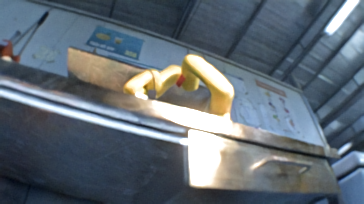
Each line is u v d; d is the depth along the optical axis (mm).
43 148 464
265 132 471
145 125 390
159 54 1638
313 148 515
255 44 2624
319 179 454
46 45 1218
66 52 1253
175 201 418
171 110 399
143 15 2320
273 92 2004
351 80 3117
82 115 354
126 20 2353
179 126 393
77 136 420
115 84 1084
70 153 476
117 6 2215
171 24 2424
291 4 2214
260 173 393
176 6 2257
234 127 439
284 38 2551
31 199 668
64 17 1481
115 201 751
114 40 1530
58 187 672
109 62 980
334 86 3219
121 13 2267
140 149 454
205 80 755
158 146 445
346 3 1796
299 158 474
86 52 937
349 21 2292
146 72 843
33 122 386
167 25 2431
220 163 372
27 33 1211
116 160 494
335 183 507
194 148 372
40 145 454
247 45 2661
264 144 449
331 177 480
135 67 1007
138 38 1671
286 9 2266
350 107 3618
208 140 397
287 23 2407
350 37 2445
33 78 314
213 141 400
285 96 2071
